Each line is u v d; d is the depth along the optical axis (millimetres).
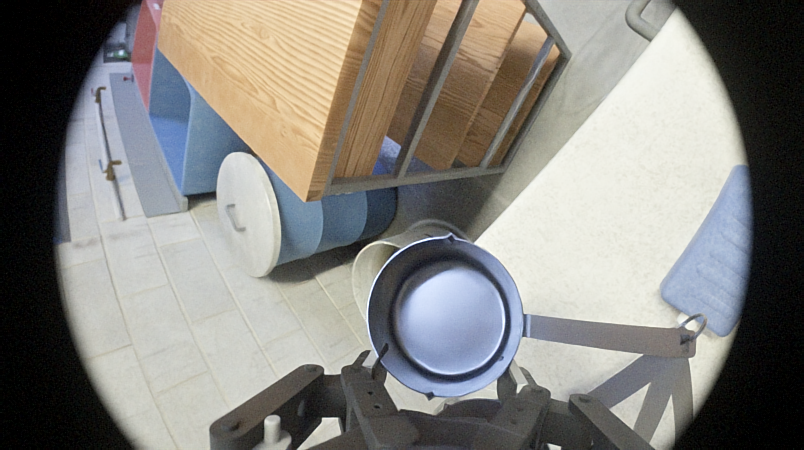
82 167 1254
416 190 1565
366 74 482
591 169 339
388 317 198
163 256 1221
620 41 919
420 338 200
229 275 1329
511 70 936
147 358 937
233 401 995
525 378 144
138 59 1871
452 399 168
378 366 145
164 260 1212
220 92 640
